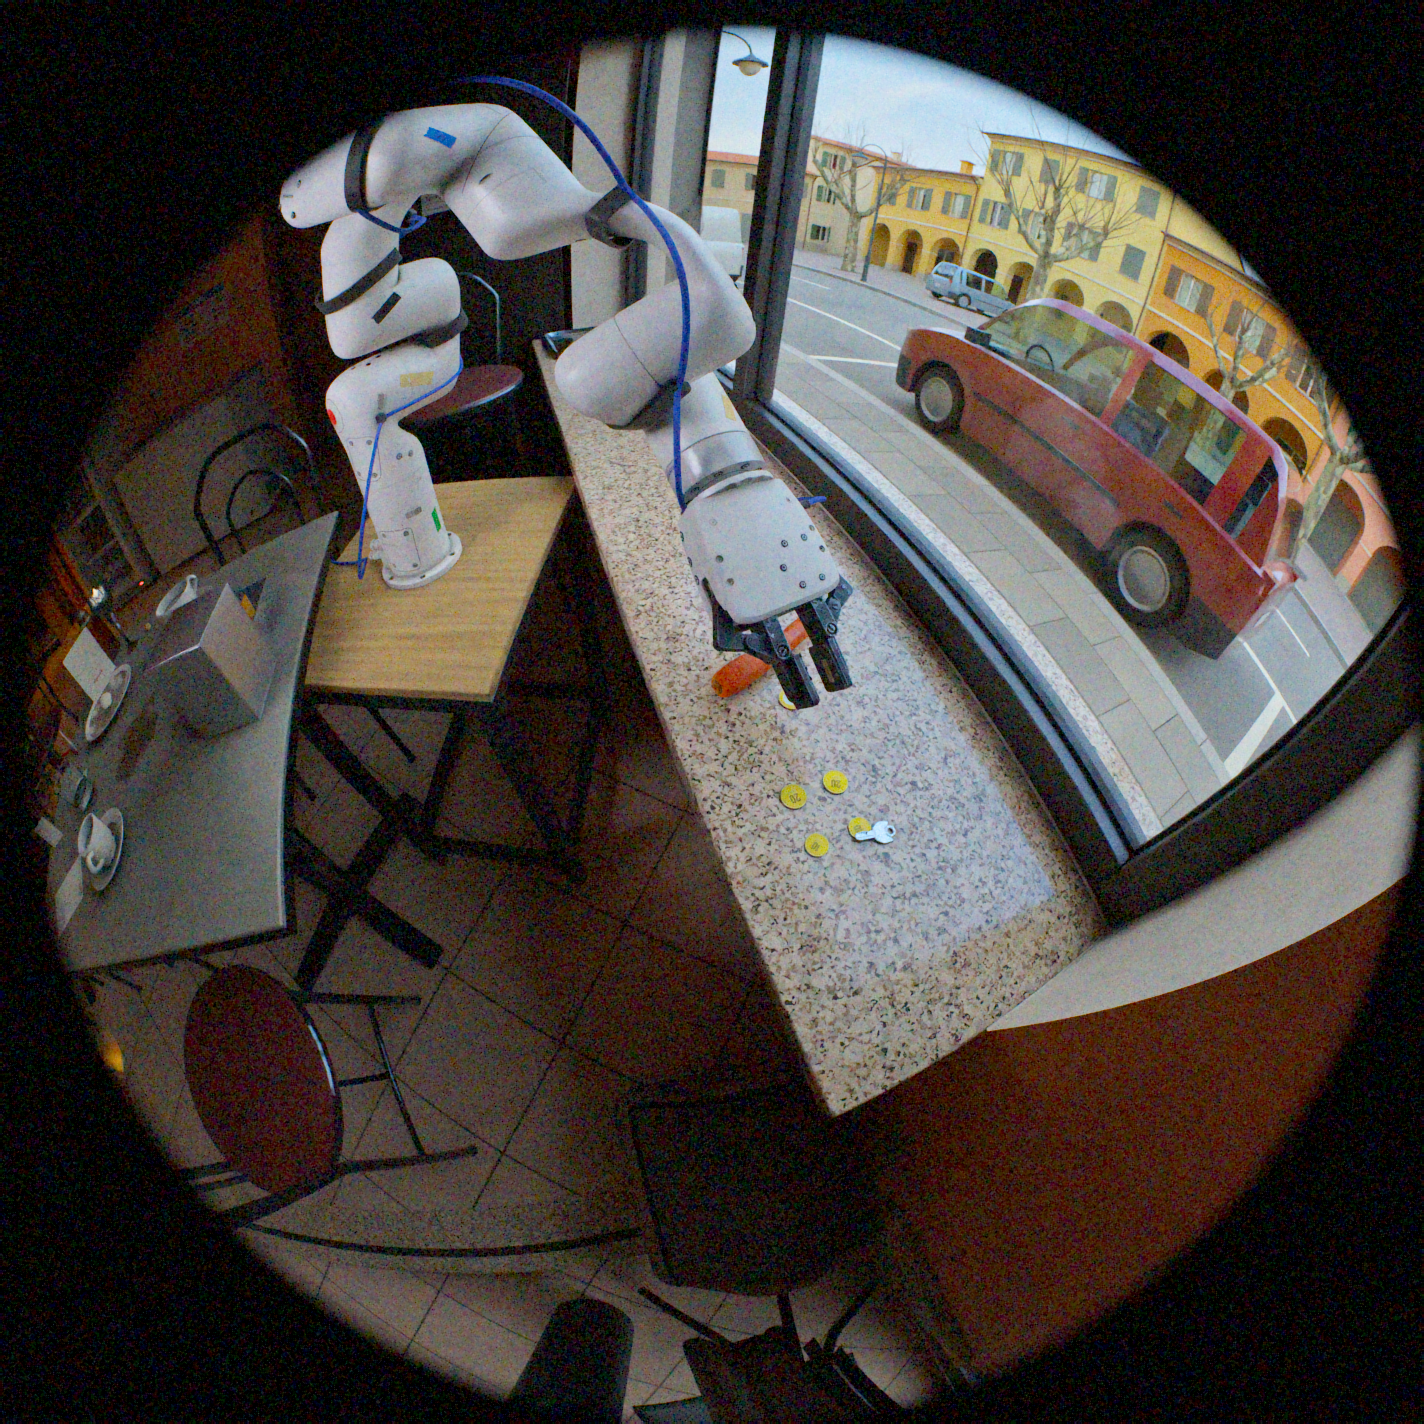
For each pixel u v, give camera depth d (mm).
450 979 934
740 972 1018
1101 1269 142
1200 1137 113
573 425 776
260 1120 351
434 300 341
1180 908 258
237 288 978
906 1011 325
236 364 1376
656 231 208
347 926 951
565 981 971
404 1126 719
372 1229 530
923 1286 431
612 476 672
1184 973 162
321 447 2210
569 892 1082
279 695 438
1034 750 429
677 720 449
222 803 357
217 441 1344
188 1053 358
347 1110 701
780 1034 946
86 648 343
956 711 482
